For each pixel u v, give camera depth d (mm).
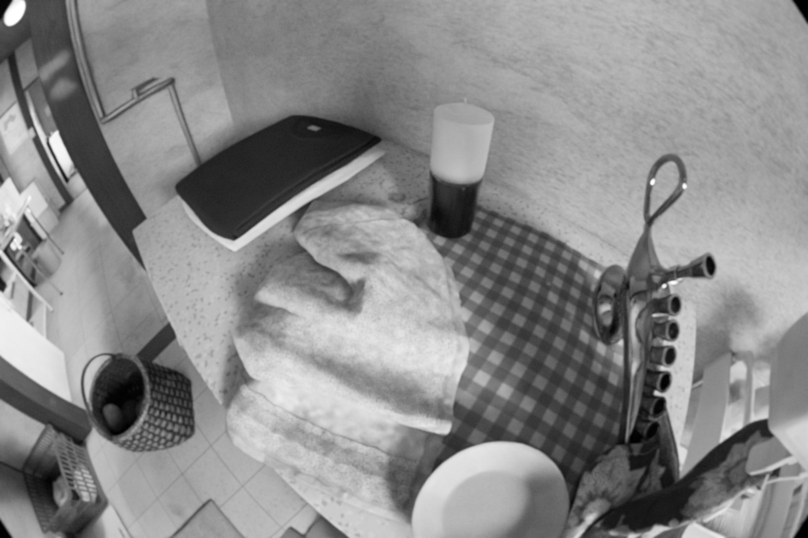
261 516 674
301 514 700
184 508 624
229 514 655
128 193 655
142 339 1054
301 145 416
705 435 209
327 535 651
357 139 419
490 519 160
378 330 226
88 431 677
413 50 350
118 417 682
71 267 1337
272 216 348
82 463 520
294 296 239
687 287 286
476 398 230
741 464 59
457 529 157
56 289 1110
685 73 151
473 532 154
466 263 322
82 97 357
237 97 741
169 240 350
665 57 158
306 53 466
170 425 728
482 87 333
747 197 162
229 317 276
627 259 331
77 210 1858
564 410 218
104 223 1647
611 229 337
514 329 271
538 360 249
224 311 280
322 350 236
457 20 281
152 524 530
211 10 512
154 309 1166
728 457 76
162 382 785
